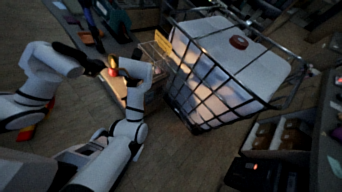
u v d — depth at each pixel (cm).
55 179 34.7
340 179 90.1
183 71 116.6
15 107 41.3
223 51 96.8
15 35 174.8
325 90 157.6
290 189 103.3
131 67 36.6
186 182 136.1
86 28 98.4
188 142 161.0
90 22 70.8
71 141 127.1
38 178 26.0
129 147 35.0
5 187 21.3
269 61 107.7
